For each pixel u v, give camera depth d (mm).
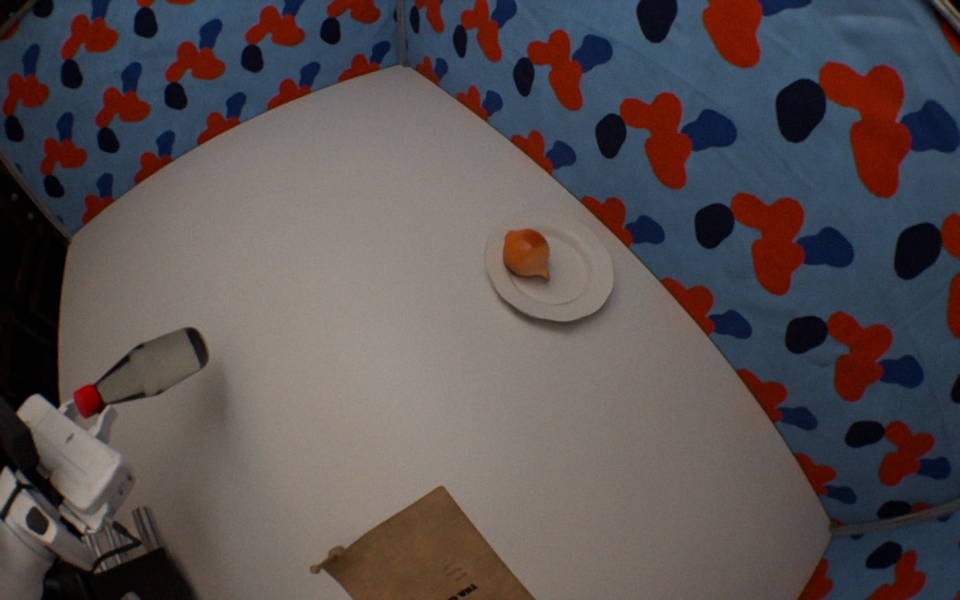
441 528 406
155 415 430
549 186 745
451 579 368
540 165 775
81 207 587
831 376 350
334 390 497
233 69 696
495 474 452
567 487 445
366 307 570
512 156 789
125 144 601
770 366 466
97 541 268
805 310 372
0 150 237
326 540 383
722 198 437
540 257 554
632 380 533
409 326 559
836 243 292
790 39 221
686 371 544
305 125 826
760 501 414
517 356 545
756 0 225
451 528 407
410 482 439
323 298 573
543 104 659
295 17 692
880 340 254
